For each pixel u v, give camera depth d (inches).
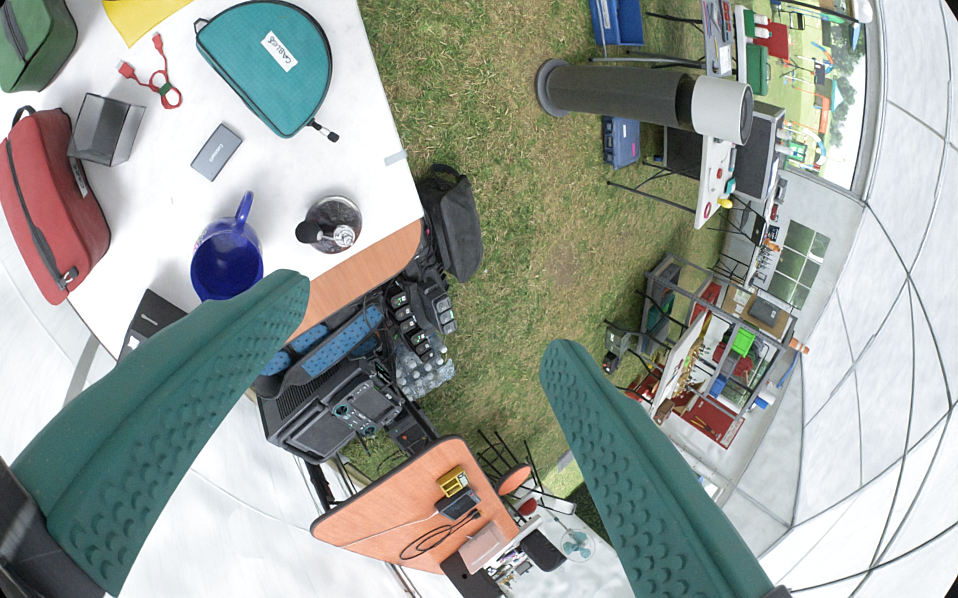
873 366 76.17
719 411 154.92
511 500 151.04
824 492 83.32
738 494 124.07
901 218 59.95
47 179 5.39
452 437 38.83
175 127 11.69
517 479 89.43
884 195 72.76
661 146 92.86
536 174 67.61
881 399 63.75
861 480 58.91
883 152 67.32
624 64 67.76
